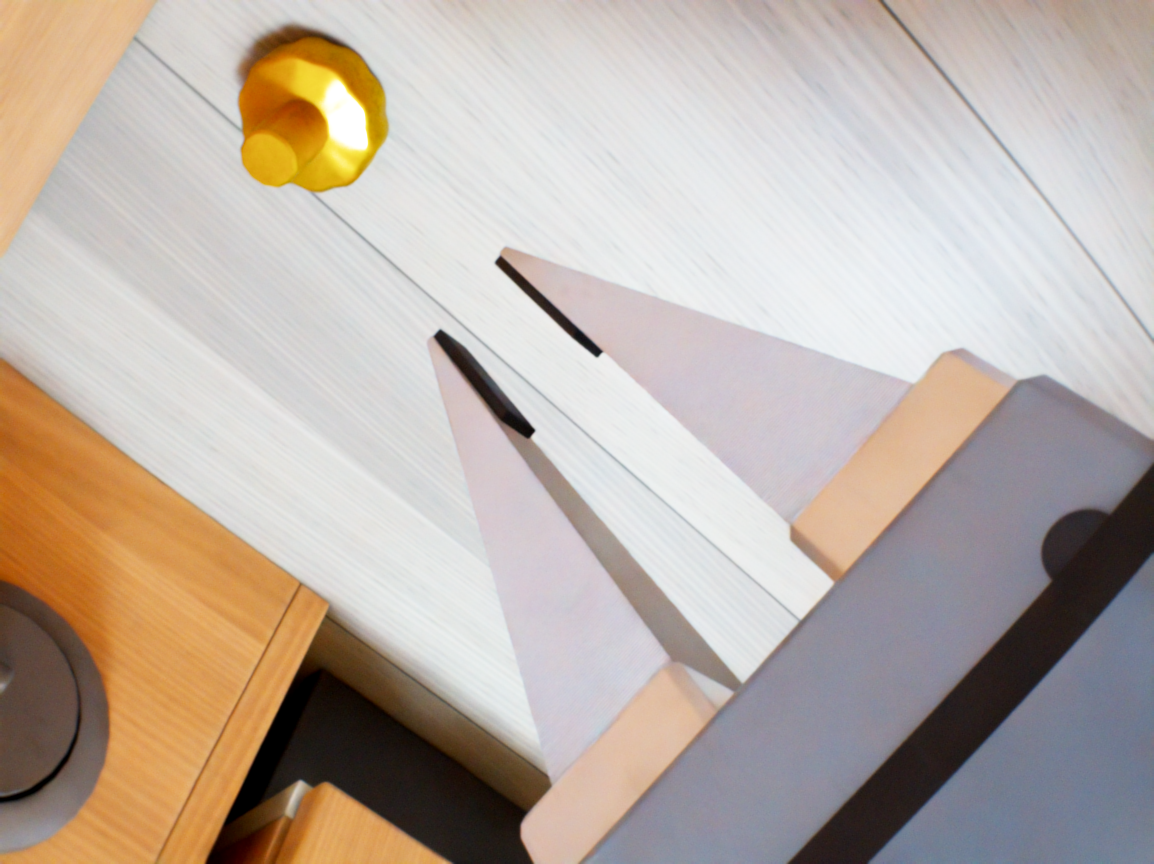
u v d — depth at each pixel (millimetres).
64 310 353
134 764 328
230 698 365
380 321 332
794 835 75
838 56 259
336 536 395
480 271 315
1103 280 280
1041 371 300
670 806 83
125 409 376
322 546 400
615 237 300
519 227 303
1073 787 64
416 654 429
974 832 67
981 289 289
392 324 332
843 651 79
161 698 347
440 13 271
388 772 439
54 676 309
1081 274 281
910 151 270
